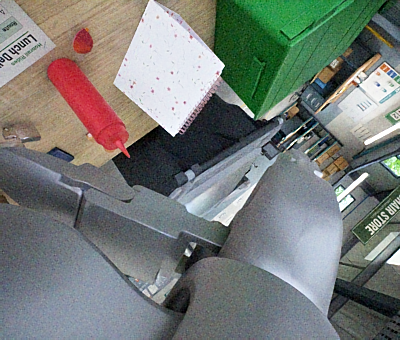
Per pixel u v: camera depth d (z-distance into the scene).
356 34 0.639
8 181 0.088
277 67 0.457
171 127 0.492
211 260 0.060
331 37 0.508
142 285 6.219
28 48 0.333
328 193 0.098
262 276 0.054
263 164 7.059
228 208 6.736
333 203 0.092
